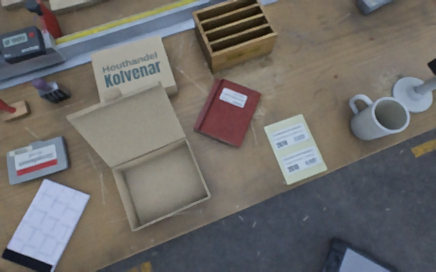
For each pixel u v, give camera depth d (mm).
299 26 660
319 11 674
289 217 1386
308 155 566
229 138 552
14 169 532
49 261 492
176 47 637
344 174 1455
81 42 589
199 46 639
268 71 623
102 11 662
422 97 588
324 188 1431
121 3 670
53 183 532
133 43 570
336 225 1379
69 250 507
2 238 511
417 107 593
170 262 1314
